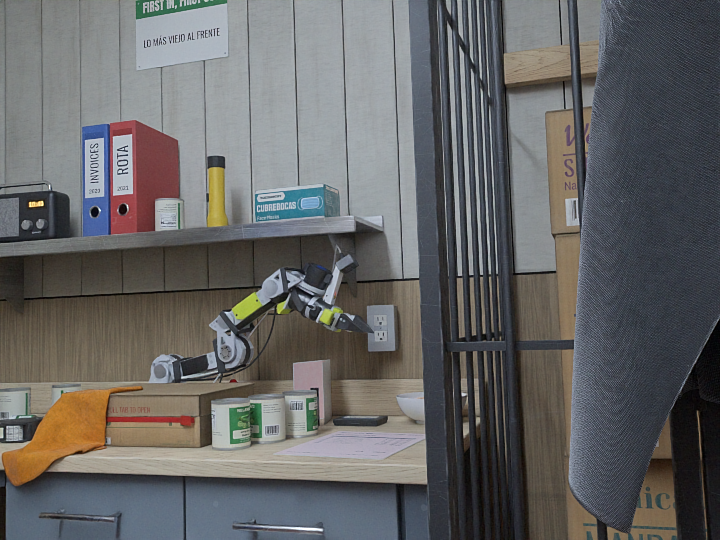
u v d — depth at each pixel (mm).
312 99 1984
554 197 1011
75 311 2174
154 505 1380
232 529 1328
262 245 2002
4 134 2297
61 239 1911
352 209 1929
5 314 2251
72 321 2175
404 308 1869
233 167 2044
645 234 728
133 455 1386
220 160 1885
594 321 768
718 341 733
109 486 1412
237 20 2068
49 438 1481
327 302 1711
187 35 2111
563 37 1791
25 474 1424
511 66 1779
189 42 2108
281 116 2008
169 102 2120
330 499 1275
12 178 2275
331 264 1937
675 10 750
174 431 1459
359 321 1720
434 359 927
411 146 1891
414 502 1230
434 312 931
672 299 704
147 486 1387
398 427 1634
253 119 2034
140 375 2093
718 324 728
